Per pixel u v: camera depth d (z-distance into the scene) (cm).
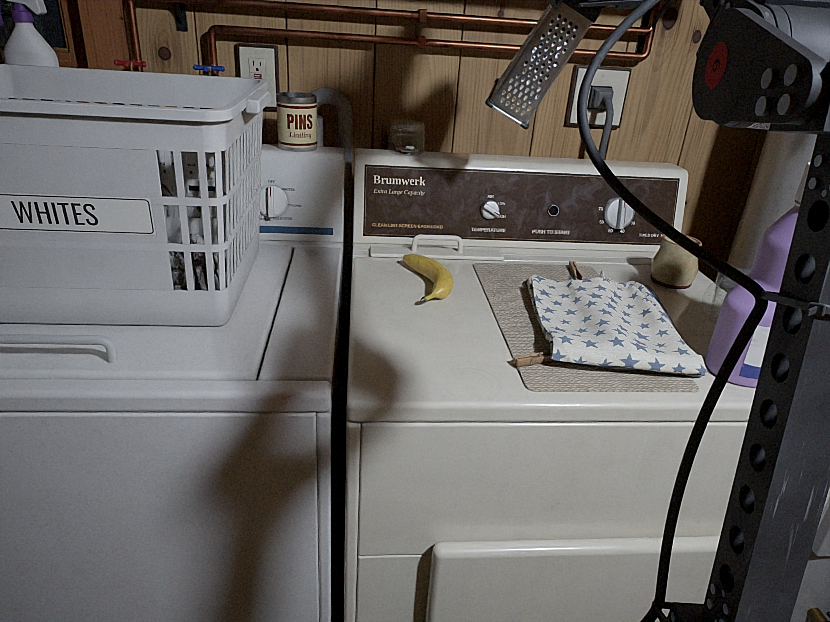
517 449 76.2
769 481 32.2
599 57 39.5
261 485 77.8
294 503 79.6
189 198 74.5
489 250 118.7
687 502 83.0
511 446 75.9
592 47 131.7
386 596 86.2
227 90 100.2
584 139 37.8
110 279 79.1
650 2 40.3
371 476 76.1
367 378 76.1
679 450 78.7
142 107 68.2
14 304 79.8
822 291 29.1
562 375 79.2
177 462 75.0
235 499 78.4
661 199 123.9
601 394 76.3
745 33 32.6
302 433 74.7
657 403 75.4
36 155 70.4
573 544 82.2
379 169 117.0
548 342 85.9
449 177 118.6
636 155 143.3
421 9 121.3
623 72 132.6
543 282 103.5
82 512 77.2
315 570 85.5
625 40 131.6
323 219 117.9
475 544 81.0
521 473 78.1
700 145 143.6
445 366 79.9
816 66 26.9
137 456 74.1
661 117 139.8
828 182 29.1
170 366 74.9
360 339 85.0
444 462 76.1
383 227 119.4
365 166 116.6
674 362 78.8
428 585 86.0
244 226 91.9
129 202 74.1
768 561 33.5
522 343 86.4
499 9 126.7
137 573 82.8
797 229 31.2
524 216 121.8
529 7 127.0
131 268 78.6
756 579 33.8
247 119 86.4
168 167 104.1
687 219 151.8
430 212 119.7
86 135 69.7
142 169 72.2
